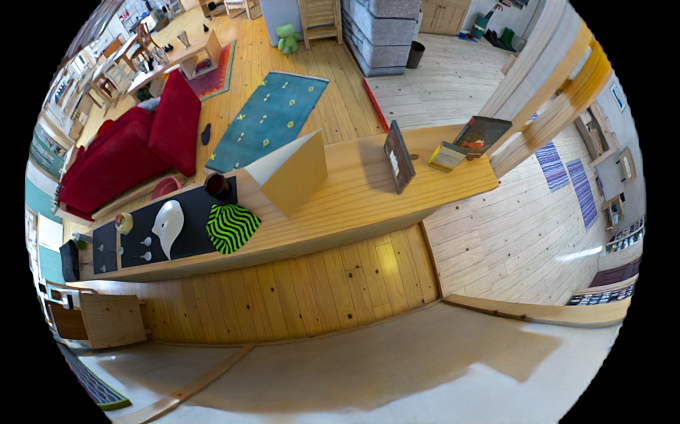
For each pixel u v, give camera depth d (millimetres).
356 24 1595
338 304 1346
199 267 978
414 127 1638
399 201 542
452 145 464
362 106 1775
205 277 1400
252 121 1758
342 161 576
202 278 1398
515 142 796
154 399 343
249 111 1794
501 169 959
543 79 255
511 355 368
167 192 1419
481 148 516
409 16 1163
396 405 388
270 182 353
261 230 530
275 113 1771
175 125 1336
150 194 1608
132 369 529
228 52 2144
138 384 402
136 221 542
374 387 519
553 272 1238
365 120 1730
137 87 1652
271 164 384
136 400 269
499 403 216
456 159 490
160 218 499
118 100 2194
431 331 845
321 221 533
